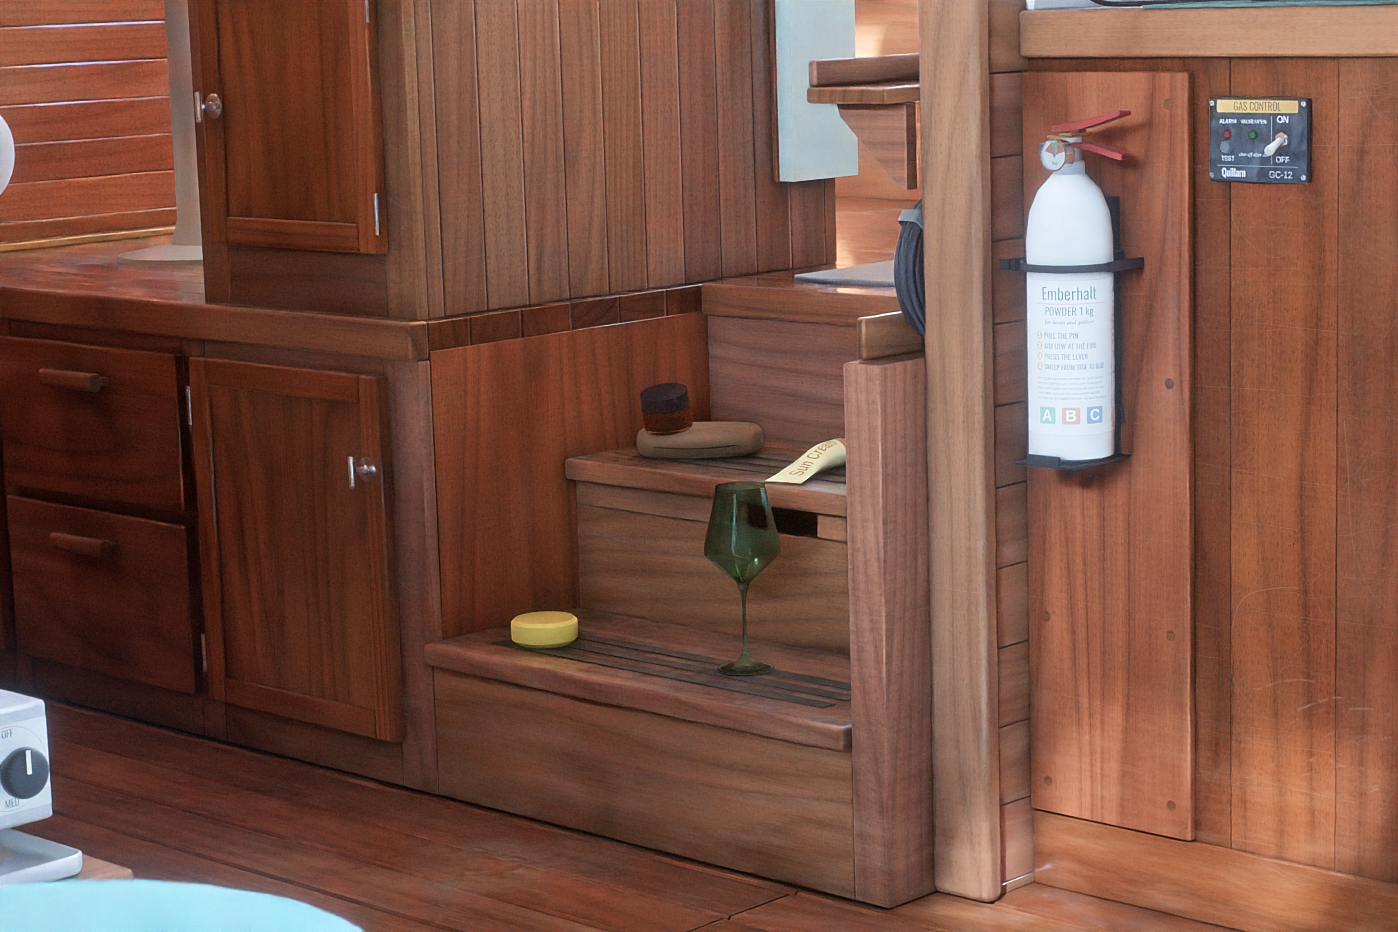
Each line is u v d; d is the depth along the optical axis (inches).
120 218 198.05
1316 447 116.61
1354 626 116.57
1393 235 112.90
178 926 27.36
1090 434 119.72
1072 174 118.99
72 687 167.21
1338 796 118.22
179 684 158.58
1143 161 119.75
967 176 121.46
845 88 122.62
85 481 161.96
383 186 143.33
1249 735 120.76
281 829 141.11
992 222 123.07
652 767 135.23
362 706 148.30
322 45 144.39
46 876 85.92
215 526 154.49
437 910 128.16
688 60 155.36
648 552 147.95
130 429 158.35
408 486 144.34
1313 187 115.02
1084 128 118.58
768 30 159.63
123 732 160.46
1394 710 115.86
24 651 168.61
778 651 140.43
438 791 146.13
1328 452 116.26
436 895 130.26
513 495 147.91
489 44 145.13
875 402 122.80
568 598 151.39
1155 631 122.68
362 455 145.22
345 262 146.50
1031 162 123.64
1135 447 122.05
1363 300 114.20
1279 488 118.07
